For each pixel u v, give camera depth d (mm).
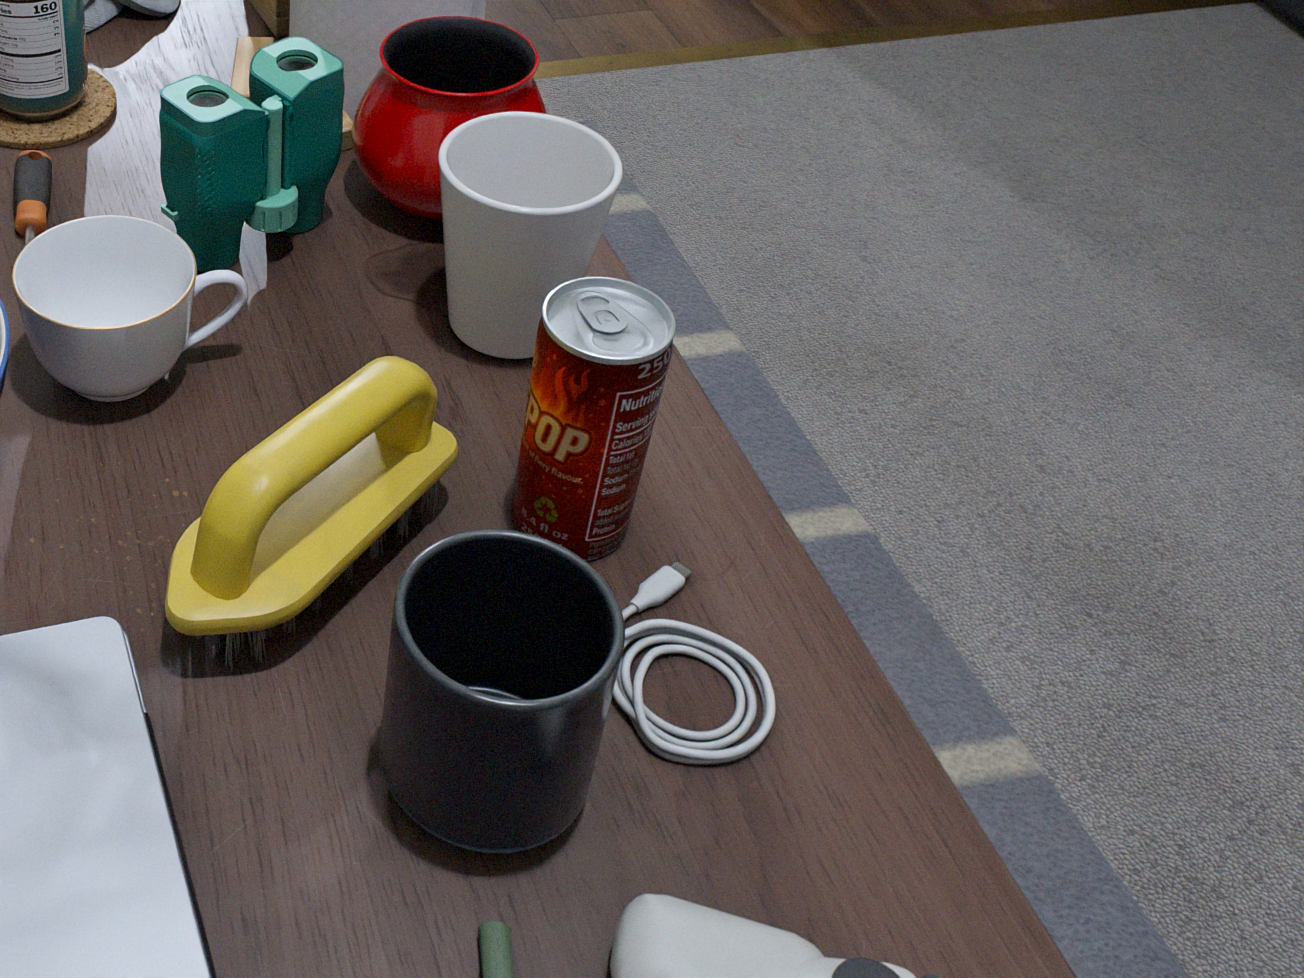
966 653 1161
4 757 586
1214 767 1079
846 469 1314
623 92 1798
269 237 870
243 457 618
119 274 793
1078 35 1872
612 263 843
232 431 748
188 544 642
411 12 911
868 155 1683
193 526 651
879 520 1267
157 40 1050
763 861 563
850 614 1186
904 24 1904
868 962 498
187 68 1019
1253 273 1505
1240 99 1750
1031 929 540
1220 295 1480
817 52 1857
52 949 526
